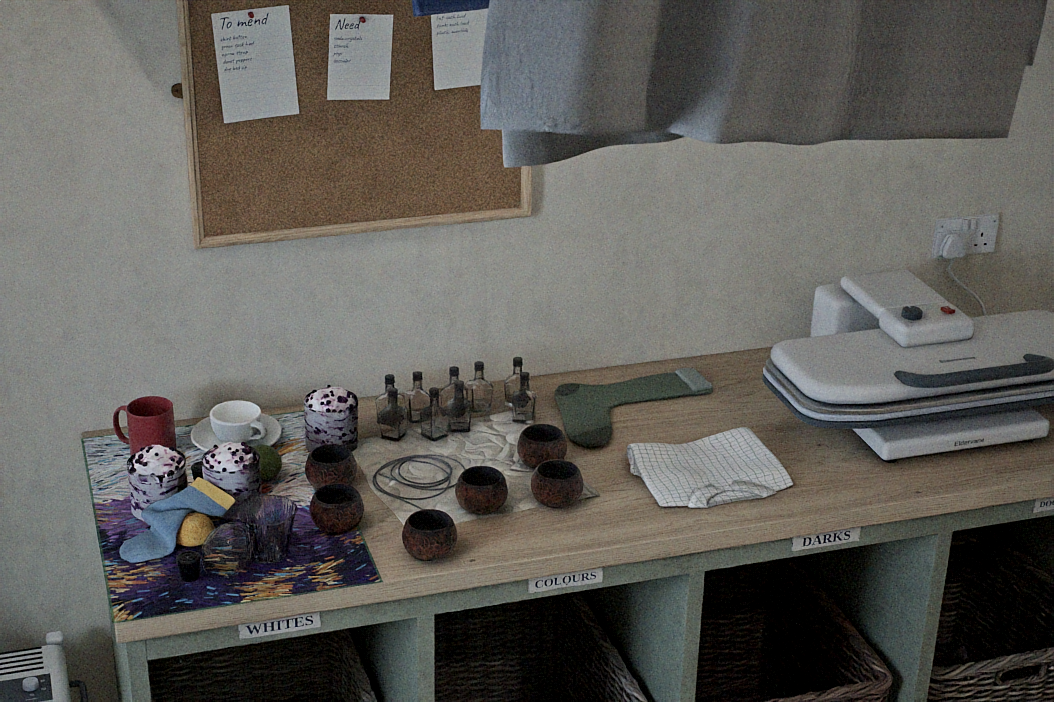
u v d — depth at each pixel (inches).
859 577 131.92
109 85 112.55
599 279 129.96
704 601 142.68
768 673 146.27
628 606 127.30
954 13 44.46
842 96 44.53
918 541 122.30
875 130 45.01
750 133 43.17
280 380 125.63
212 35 112.67
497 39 41.03
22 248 115.56
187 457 119.31
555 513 113.52
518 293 128.40
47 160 113.48
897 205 135.10
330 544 109.53
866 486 117.41
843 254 135.59
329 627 107.63
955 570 149.66
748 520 113.14
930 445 119.93
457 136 120.93
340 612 107.38
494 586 110.06
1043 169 137.79
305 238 120.66
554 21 40.73
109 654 131.44
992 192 137.28
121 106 113.39
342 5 114.39
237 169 117.16
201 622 103.25
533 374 131.87
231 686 132.25
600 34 40.85
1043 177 138.13
